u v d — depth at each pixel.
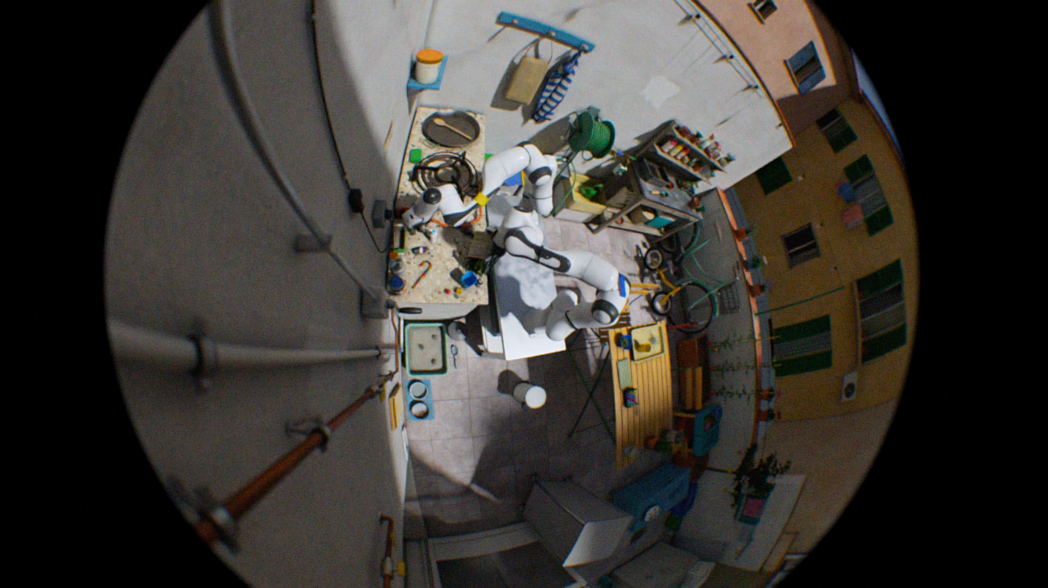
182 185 0.052
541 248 0.841
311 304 0.329
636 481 1.987
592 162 2.235
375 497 0.470
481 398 1.873
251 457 0.102
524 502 1.670
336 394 0.400
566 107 1.595
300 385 0.258
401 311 0.877
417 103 1.452
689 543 1.472
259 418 0.141
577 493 1.517
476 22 0.913
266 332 0.191
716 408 2.140
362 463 0.461
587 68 1.241
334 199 0.404
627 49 1.044
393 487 0.744
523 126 1.788
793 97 2.136
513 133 1.860
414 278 1.161
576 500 1.371
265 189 0.175
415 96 1.299
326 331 0.390
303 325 0.295
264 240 0.189
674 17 0.707
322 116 0.267
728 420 2.002
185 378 0.053
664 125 1.663
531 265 1.575
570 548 0.926
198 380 0.059
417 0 0.490
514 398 1.958
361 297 0.678
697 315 2.784
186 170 0.053
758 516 0.806
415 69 0.951
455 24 0.908
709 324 2.363
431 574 0.823
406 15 0.468
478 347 1.989
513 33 1.004
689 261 2.957
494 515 1.549
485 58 1.172
